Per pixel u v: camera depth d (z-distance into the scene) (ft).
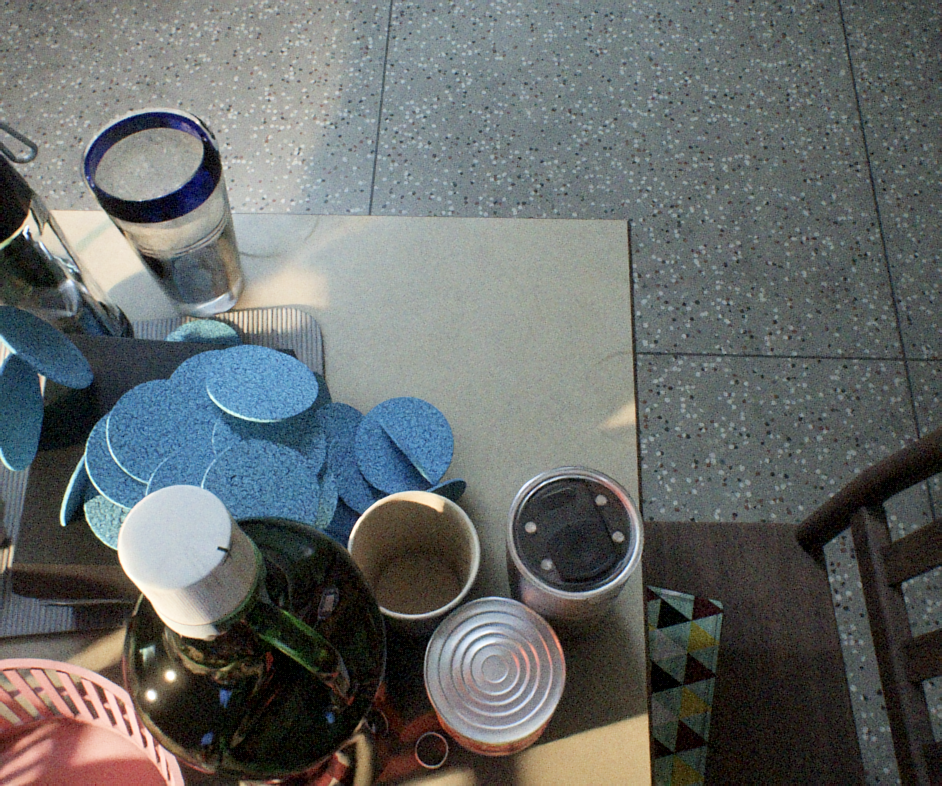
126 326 2.379
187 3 6.424
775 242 5.448
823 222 5.499
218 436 1.883
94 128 5.964
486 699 1.772
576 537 1.693
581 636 2.090
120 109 6.027
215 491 1.822
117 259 2.564
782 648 3.053
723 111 5.882
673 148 5.766
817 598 3.120
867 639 4.460
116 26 6.348
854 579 4.586
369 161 5.788
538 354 2.401
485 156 5.780
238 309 2.484
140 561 1.086
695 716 2.958
